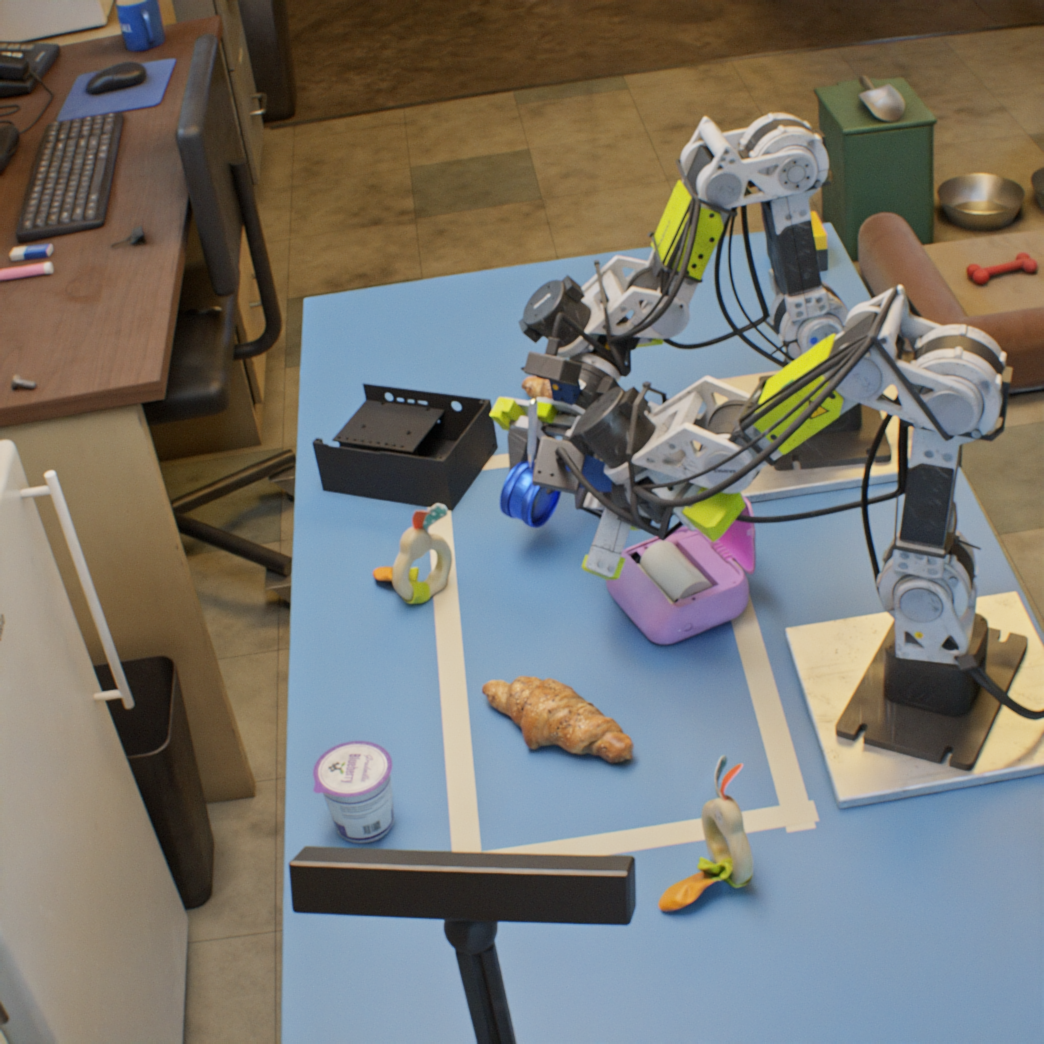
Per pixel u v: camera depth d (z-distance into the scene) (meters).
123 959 1.893
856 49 4.597
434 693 1.611
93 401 2.082
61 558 2.228
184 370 2.589
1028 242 3.487
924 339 1.324
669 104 4.409
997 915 1.313
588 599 1.697
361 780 1.430
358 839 1.458
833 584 1.670
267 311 2.715
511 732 1.555
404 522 1.838
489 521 1.821
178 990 2.133
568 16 5.046
